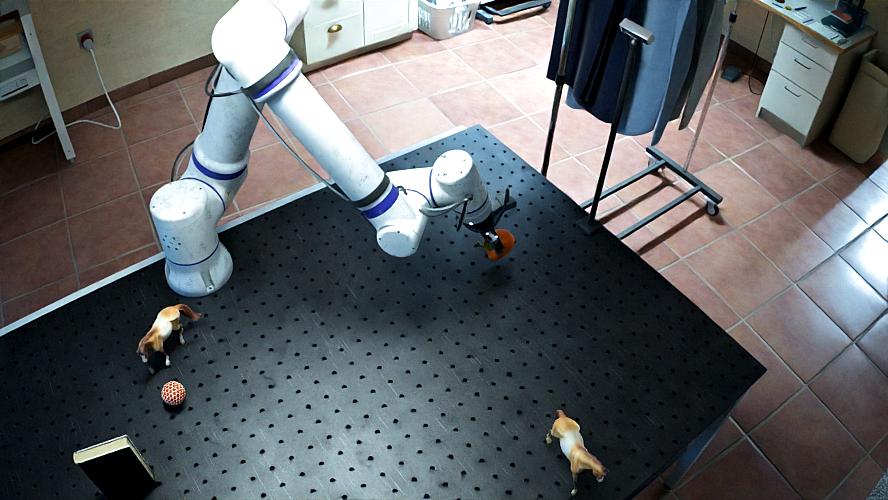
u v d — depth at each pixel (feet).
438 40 14.255
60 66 11.102
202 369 5.348
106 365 5.342
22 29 8.845
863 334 8.951
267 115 12.092
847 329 9.009
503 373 5.465
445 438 5.029
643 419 5.179
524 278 6.200
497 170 7.272
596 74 7.009
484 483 4.773
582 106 7.650
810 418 7.935
